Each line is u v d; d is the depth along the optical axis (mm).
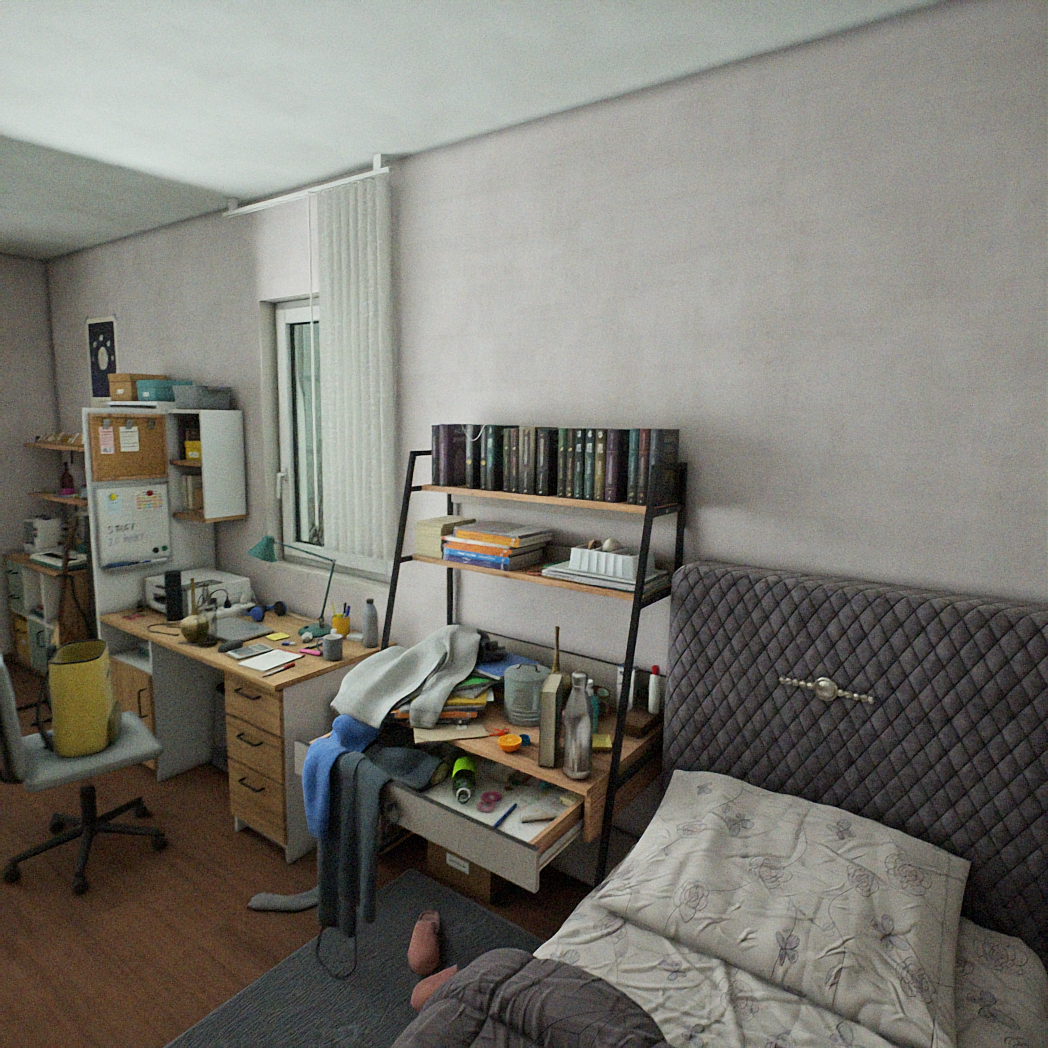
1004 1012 1353
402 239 2781
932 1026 1262
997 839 1605
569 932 1544
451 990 1312
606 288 2274
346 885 2091
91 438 3249
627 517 2284
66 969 2158
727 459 2097
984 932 1571
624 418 2286
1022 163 1612
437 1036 1215
